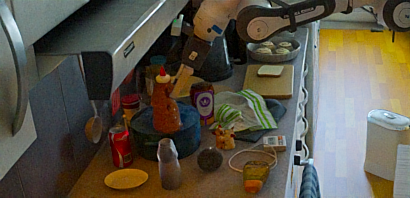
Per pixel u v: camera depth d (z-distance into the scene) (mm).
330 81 4565
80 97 1662
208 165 1684
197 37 1526
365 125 3905
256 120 1939
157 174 1690
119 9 971
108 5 997
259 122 1930
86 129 1616
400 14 1500
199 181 1659
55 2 810
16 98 708
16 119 687
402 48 5235
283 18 1456
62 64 1534
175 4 1043
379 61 4946
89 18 929
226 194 1601
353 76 4653
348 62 4925
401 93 4361
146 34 879
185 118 1765
